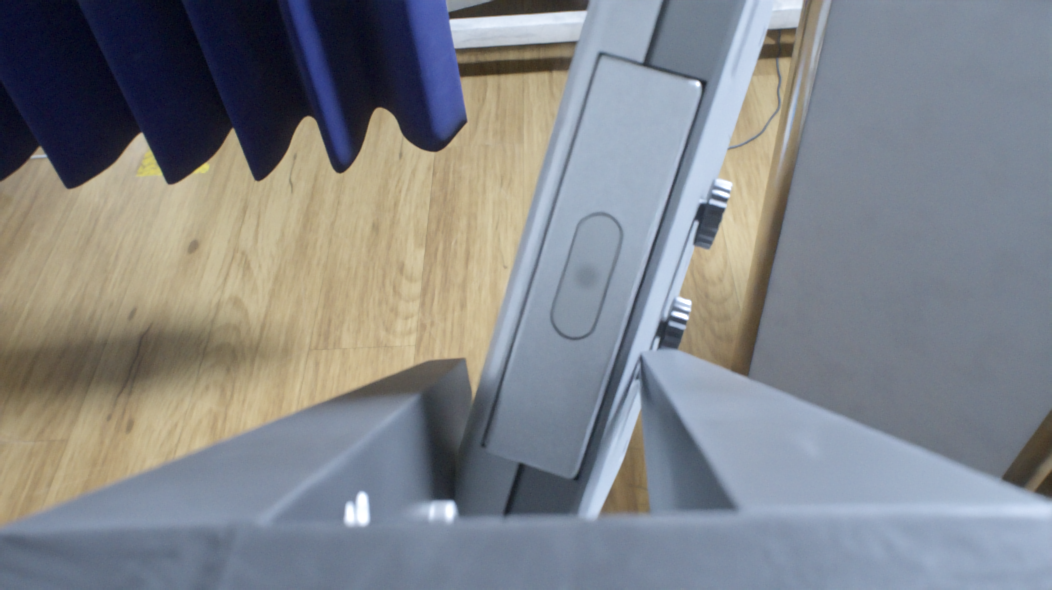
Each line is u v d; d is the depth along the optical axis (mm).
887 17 776
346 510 74
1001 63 719
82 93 1142
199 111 1168
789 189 990
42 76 1085
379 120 1954
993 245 824
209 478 69
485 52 2096
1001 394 920
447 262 1656
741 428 78
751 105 1894
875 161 876
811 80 876
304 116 1255
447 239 1696
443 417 125
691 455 78
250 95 1101
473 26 1883
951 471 61
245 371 1521
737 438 74
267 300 1626
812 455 67
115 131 1215
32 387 1532
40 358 1574
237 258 1703
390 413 95
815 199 970
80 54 1132
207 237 1747
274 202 1801
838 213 955
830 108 882
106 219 1804
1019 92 721
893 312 975
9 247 1770
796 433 76
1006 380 904
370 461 83
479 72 2045
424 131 1161
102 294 1666
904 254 915
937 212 852
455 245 1684
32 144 1245
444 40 1099
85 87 1146
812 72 869
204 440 1435
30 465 1427
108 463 1419
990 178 787
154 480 69
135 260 1720
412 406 103
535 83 2001
